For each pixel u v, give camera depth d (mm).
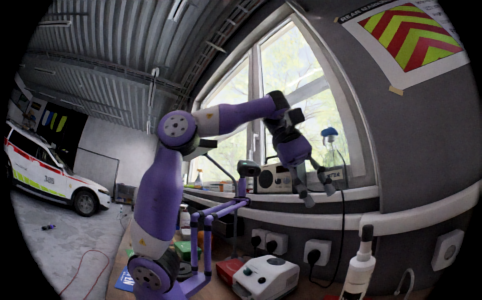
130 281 160
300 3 486
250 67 1336
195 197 1158
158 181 147
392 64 202
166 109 4148
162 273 101
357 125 467
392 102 217
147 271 93
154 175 150
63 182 1032
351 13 297
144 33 1538
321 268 290
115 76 1985
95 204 1755
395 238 133
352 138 461
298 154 236
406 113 181
